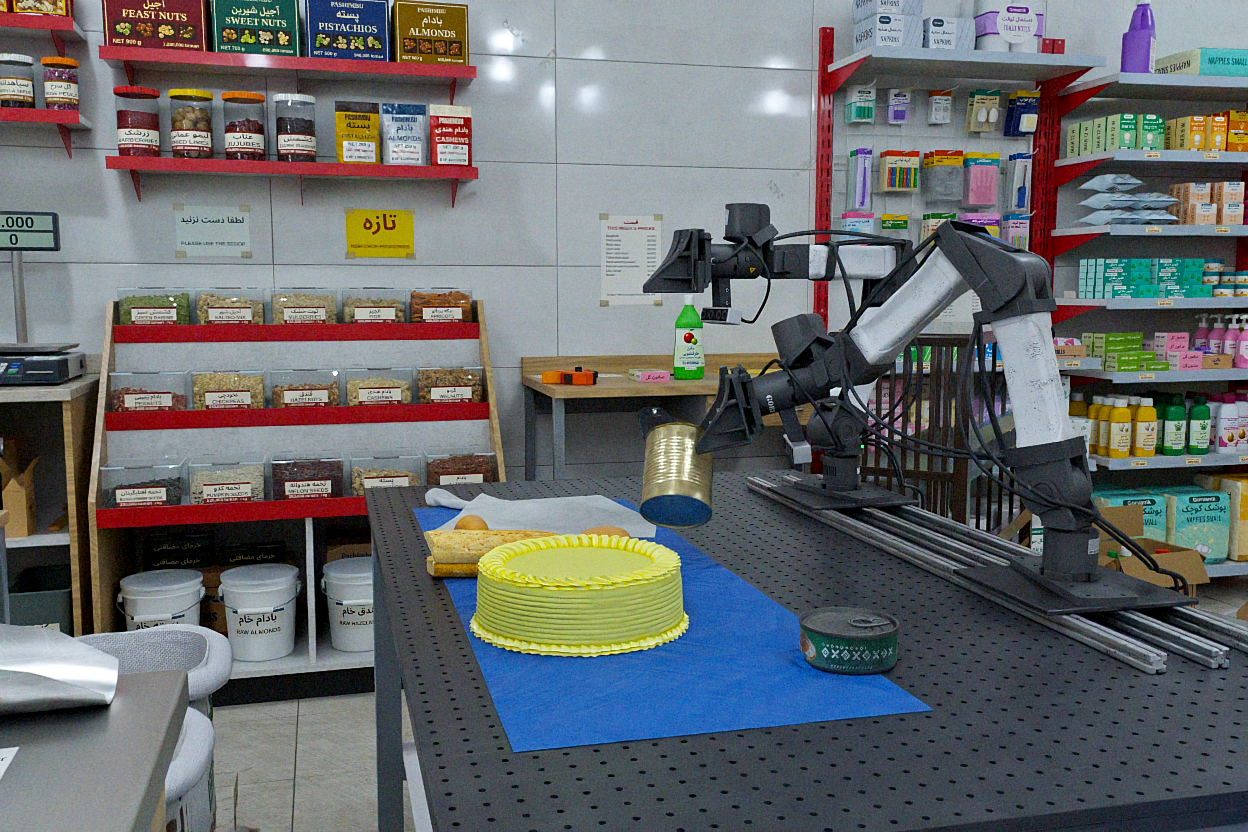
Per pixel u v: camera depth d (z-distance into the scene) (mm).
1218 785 898
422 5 3439
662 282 1806
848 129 4008
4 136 3351
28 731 719
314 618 3144
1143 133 3919
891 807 855
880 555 1658
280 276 3581
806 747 964
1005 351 1403
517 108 3712
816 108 3970
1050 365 1382
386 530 1831
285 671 3122
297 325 3404
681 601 1294
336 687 3210
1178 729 1009
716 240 3929
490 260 3740
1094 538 1365
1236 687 1116
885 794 876
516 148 3725
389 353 3483
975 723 1019
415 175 3464
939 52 3683
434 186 3670
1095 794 879
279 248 3571
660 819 835
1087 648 1231
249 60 3314
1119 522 3944
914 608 1381
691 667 1164
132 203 3453
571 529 1825
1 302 3394
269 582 3142
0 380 2983
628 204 3838
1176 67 4059
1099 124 3991
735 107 3897
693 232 1799
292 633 3240
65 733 715
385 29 3421
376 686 2209
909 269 1964
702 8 3831
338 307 3623
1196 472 4333
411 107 3499
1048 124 4173
